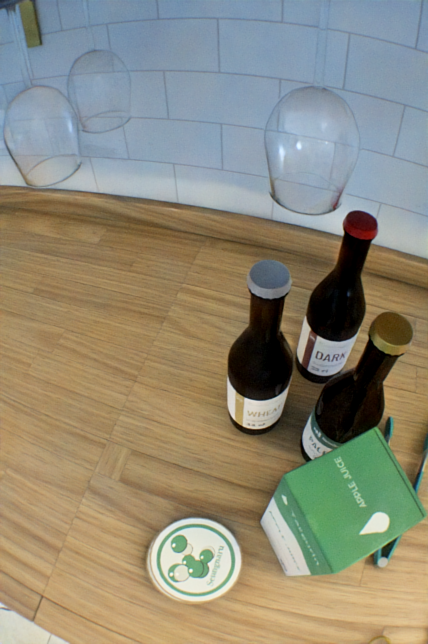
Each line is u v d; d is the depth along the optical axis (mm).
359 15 306
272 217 581
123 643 304
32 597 327
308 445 390
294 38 355
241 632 313
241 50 386
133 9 367
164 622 321
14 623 953
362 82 371
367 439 232
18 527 376
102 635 308
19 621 961
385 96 374
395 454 418
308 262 596
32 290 584
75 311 556
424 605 308
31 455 430
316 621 315
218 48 392
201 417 459
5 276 606
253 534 377
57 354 514
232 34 372
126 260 611
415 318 530
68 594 334
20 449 434
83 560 359
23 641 915
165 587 326
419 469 397
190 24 372
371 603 320
